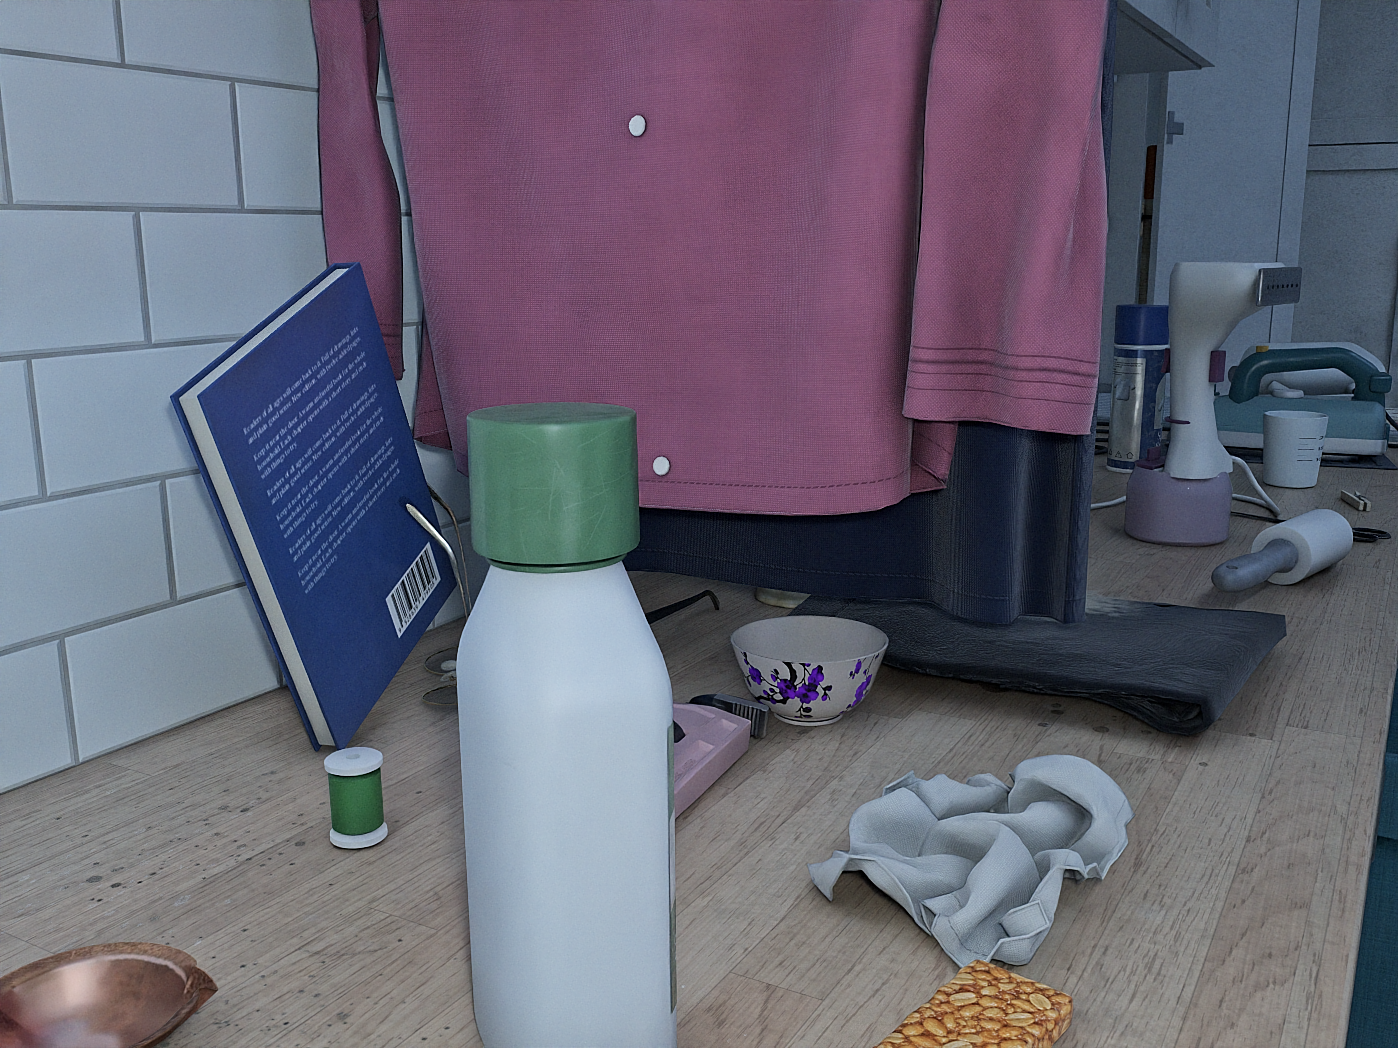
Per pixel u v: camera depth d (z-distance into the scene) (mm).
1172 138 2451
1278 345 2357
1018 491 746
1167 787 700
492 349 775
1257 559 1051
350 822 629
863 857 555
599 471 409
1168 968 526
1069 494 746
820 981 519
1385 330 3058
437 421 847
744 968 529
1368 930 1325
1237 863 614
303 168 837
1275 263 1195
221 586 815
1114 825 578
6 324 674
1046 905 527
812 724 793
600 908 418
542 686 402
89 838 647
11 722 700
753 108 681
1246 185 2587
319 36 786
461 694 448
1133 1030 485
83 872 612
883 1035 483
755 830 653
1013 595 755
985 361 655
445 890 594
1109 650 818
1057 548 762
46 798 695
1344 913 567
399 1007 503
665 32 681
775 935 554
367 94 776
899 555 810
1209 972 522
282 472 691
